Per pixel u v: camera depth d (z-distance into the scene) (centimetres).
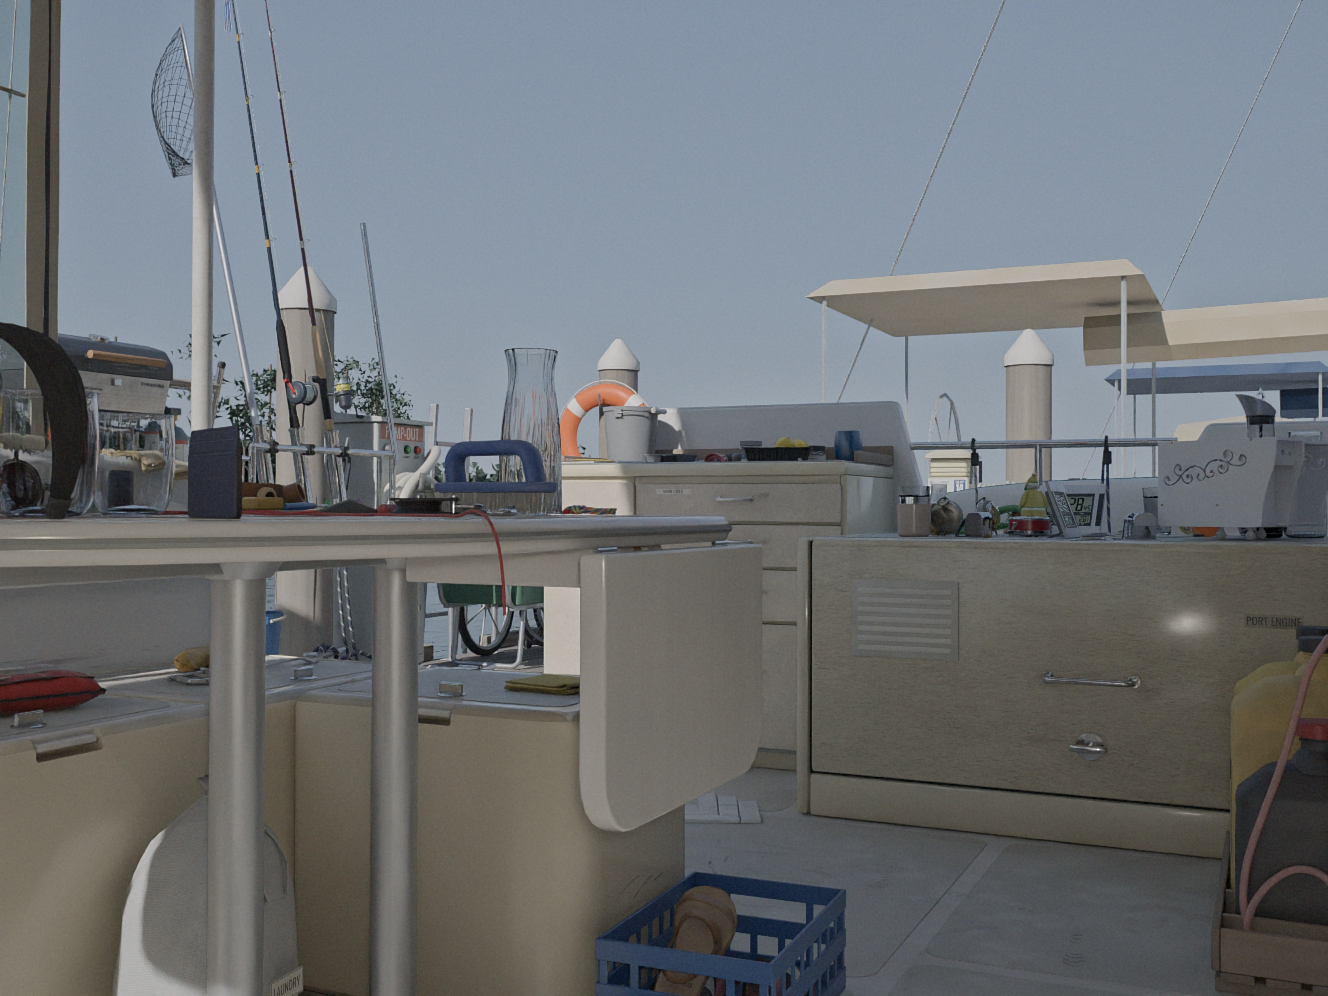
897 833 294.2
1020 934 224.8
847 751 307.2
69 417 89.0
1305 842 200.7
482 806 182.9
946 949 217.0
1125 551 281.4
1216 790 273.2
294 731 199.1
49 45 221.7
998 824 292.2
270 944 162.4
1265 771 205.9
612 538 128.5
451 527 105.2
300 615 513.9
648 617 128.2
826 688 309.5
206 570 140.0
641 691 126.8
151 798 173.7
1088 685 284.3
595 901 181.1
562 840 178.8
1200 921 232.2
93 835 165.2
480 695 194.2
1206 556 274.6
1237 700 223.3
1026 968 208.2
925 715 299.4
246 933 143.7
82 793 163.7
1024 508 332.8
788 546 360.7
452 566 144.9
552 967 178.5
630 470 381.3
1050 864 269.1
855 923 230.4
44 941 158.6
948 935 224.1
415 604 171.6
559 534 118.2
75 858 162.7
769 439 417.3
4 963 153.6
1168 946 218.9
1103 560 283.3
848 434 377.7
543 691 197.2
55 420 88.0
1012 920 232.4
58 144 223.7
